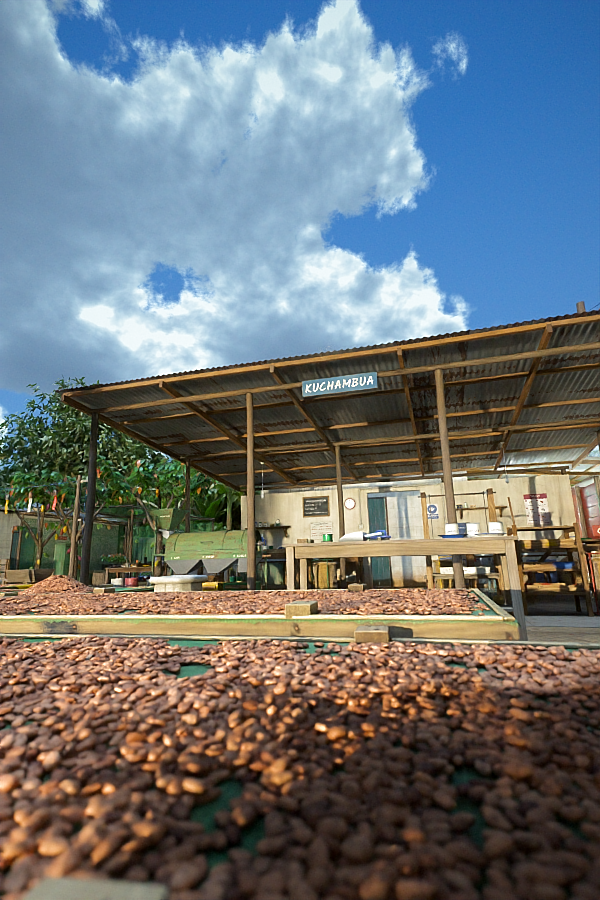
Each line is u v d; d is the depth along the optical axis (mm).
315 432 8228
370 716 630
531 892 300
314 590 2356
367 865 327
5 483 28970
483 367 5929
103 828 375
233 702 725
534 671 855
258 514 11306
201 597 2105
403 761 488
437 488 10285
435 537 10090
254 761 493
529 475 13467
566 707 660
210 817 411
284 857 343
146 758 510
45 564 15992
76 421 30110
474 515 9966
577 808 400
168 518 7070
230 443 8747
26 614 1679
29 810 400
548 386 6523
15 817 395
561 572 9006
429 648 1050
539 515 9627
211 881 313
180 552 6829
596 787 435
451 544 3458
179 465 10526
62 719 688
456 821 381
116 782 446
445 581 7685
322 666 897
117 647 1188
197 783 437
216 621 1394
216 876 319
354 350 5493
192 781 439
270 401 6938
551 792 419
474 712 642
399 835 353
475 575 5716
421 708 665
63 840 358
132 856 336
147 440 8268
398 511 11734
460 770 496
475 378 6219
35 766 509
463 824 379
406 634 1247
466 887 300
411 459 9688
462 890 299
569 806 402
